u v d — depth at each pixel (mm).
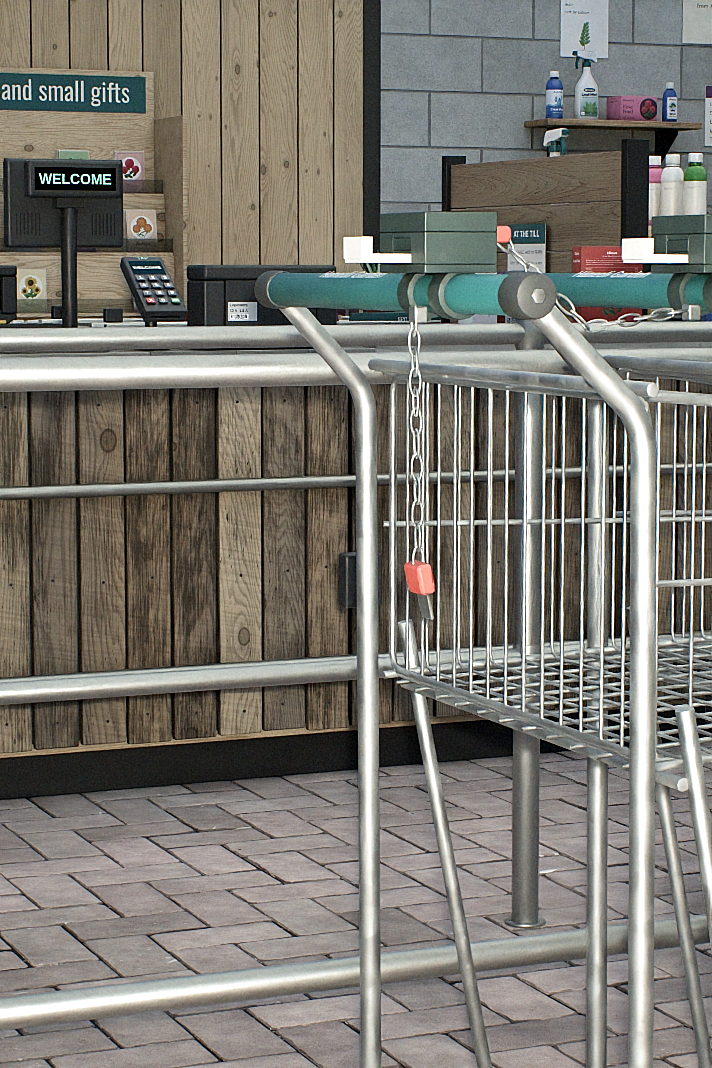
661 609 5273
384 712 5036
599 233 6078
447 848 2522
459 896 2533
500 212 6562
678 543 5273
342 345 3677
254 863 4301
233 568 4876
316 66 9251
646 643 1961
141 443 4778
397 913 3963
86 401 4724
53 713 4760
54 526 4724
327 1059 3231
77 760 4850
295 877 4192
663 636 5242
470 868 4256
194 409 4813
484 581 5097
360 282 2172
